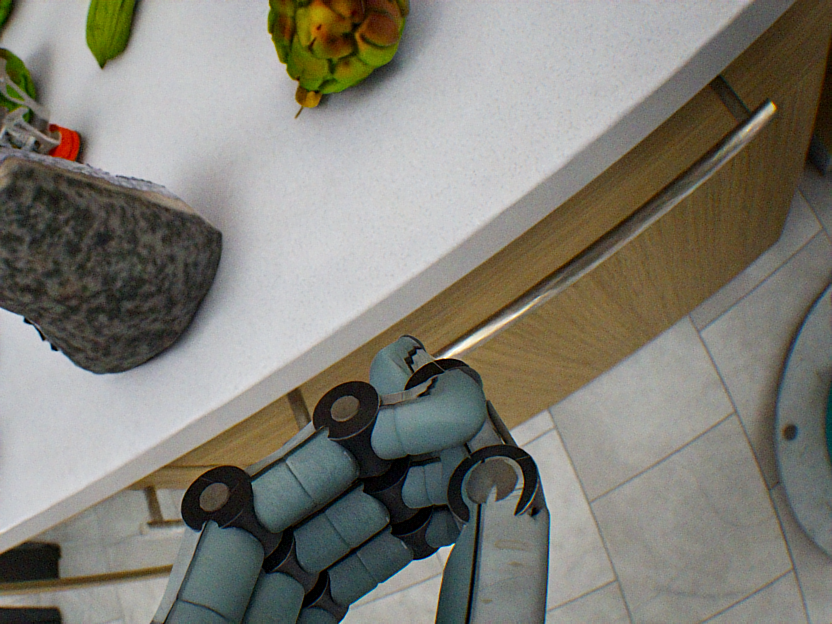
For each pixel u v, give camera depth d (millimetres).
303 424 408
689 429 808
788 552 610
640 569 803
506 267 371
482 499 104
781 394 668
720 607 672
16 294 314
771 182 438
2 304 325
